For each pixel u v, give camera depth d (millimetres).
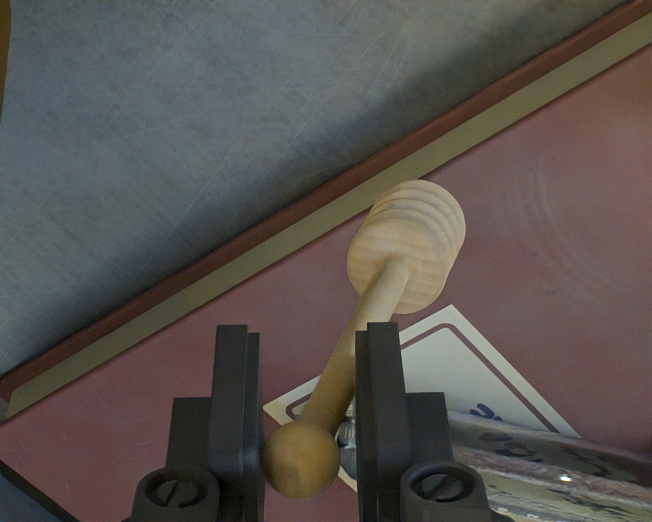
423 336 418
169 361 428
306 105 401
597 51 381
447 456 259
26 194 422
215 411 256
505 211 392
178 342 423
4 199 424
